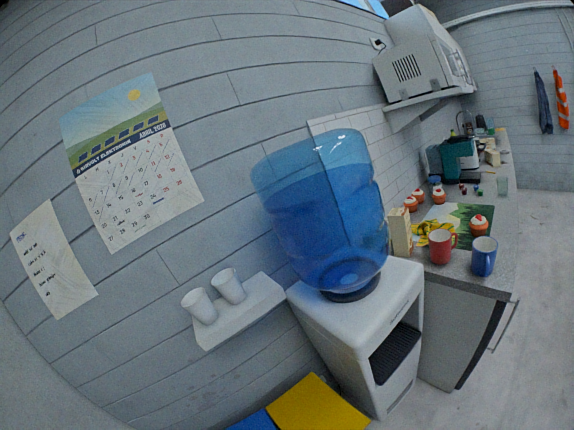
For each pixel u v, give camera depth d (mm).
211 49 459
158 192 449
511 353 522
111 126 359
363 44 801
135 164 409
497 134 1371
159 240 463
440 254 500
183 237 495
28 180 235
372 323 383
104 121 345
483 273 370
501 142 1131
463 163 985
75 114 292
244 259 590
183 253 498
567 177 855
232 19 466
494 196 633
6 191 184
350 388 654
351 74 754
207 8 414
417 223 761
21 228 227
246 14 485
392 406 636
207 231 528
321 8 640
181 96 446
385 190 900
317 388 616
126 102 368
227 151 534
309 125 650
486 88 1445
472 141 762
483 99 1568
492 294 339
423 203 898
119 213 399
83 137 320
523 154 1402
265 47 544
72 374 282
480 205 641
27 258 239
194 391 522
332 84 701
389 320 397
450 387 581
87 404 268
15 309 188
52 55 182
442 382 625
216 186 530
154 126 421
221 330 423
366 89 810
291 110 622
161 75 404
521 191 1563
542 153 1128
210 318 443
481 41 1093
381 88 873
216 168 524
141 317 439
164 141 441
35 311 241
